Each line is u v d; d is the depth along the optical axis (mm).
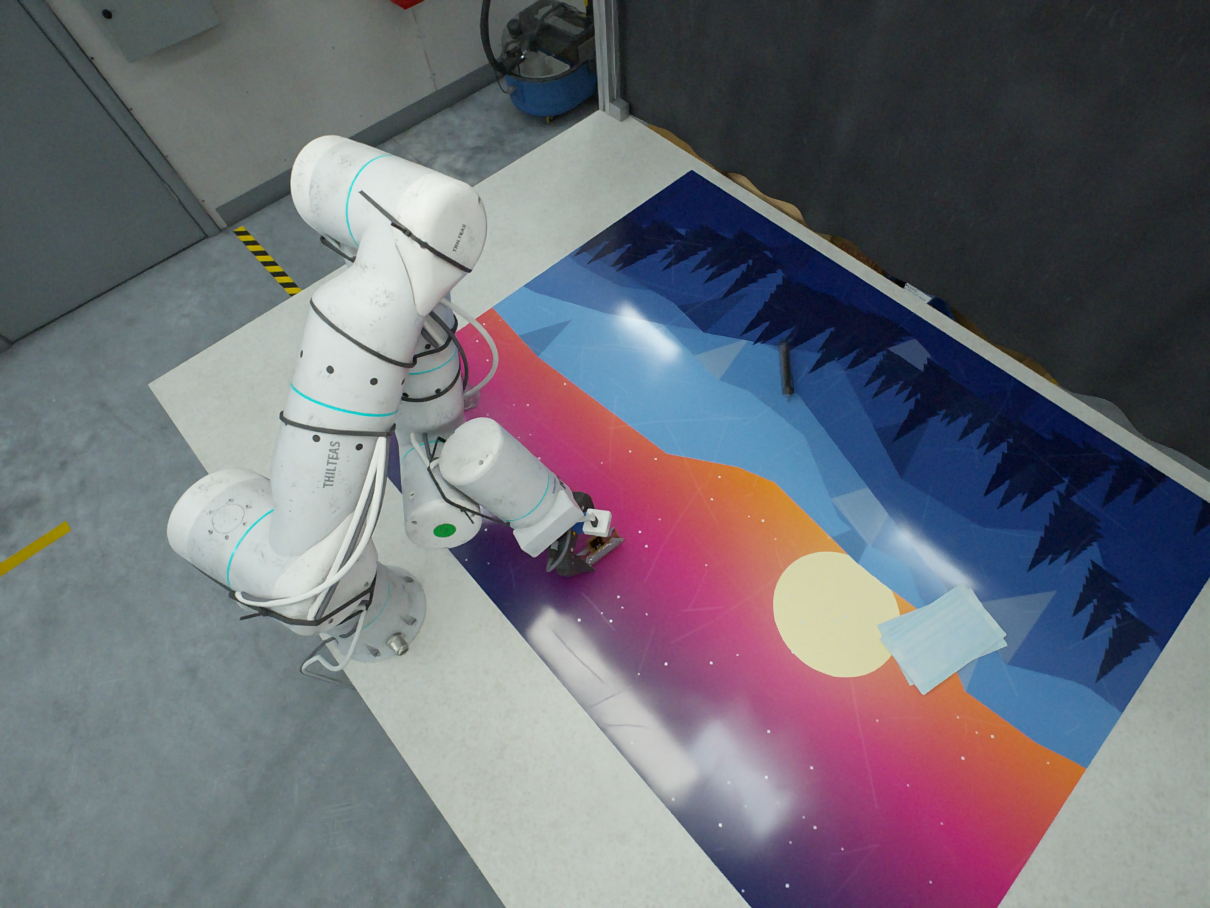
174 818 1675
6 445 2256
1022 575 1019
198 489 669
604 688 956
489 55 2631
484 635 1002
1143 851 839
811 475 1117
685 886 836
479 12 2928
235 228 2759
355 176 570
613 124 1612
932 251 1235
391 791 1690
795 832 860
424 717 947
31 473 2197
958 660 953
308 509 615
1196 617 981
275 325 1325
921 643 965
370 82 2788
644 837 864
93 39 2070
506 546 1071
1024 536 1051
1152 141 864
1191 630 972
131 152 2344
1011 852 841
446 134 3027
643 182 1503
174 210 2574
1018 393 1185
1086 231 995
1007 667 953
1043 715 920
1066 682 940
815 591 1017
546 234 1429
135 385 2366
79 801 1702
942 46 994
